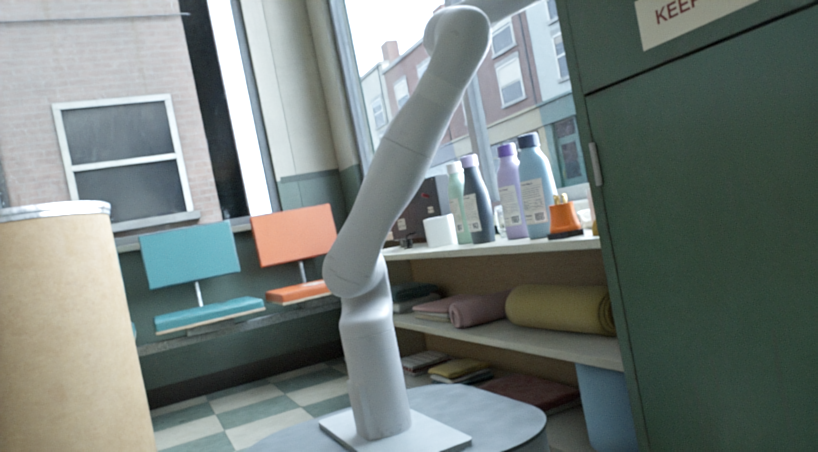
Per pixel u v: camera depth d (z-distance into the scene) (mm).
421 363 2276
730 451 630
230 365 3179
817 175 500
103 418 1856
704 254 613
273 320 2904
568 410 1607
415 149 992
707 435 653
